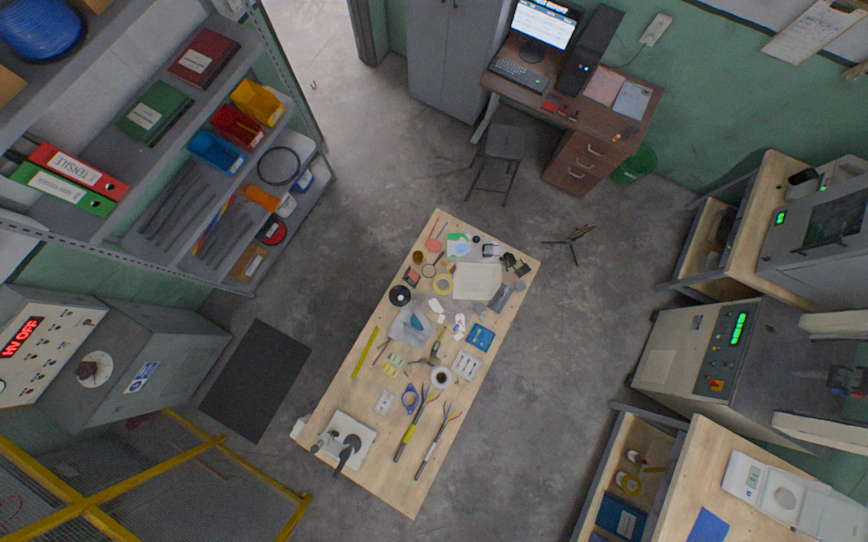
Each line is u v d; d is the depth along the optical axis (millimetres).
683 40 1951
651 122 2500
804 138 2073
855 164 1876
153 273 2043
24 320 1388
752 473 1498
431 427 1598
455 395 1634
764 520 1502
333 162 2921
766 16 1684
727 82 2022
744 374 1660
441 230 1841
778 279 1835
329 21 3316
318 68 3173
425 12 2230
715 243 2460
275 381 2458
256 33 1551
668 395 2066
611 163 2300
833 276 1627
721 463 1560
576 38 2249
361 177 2884
